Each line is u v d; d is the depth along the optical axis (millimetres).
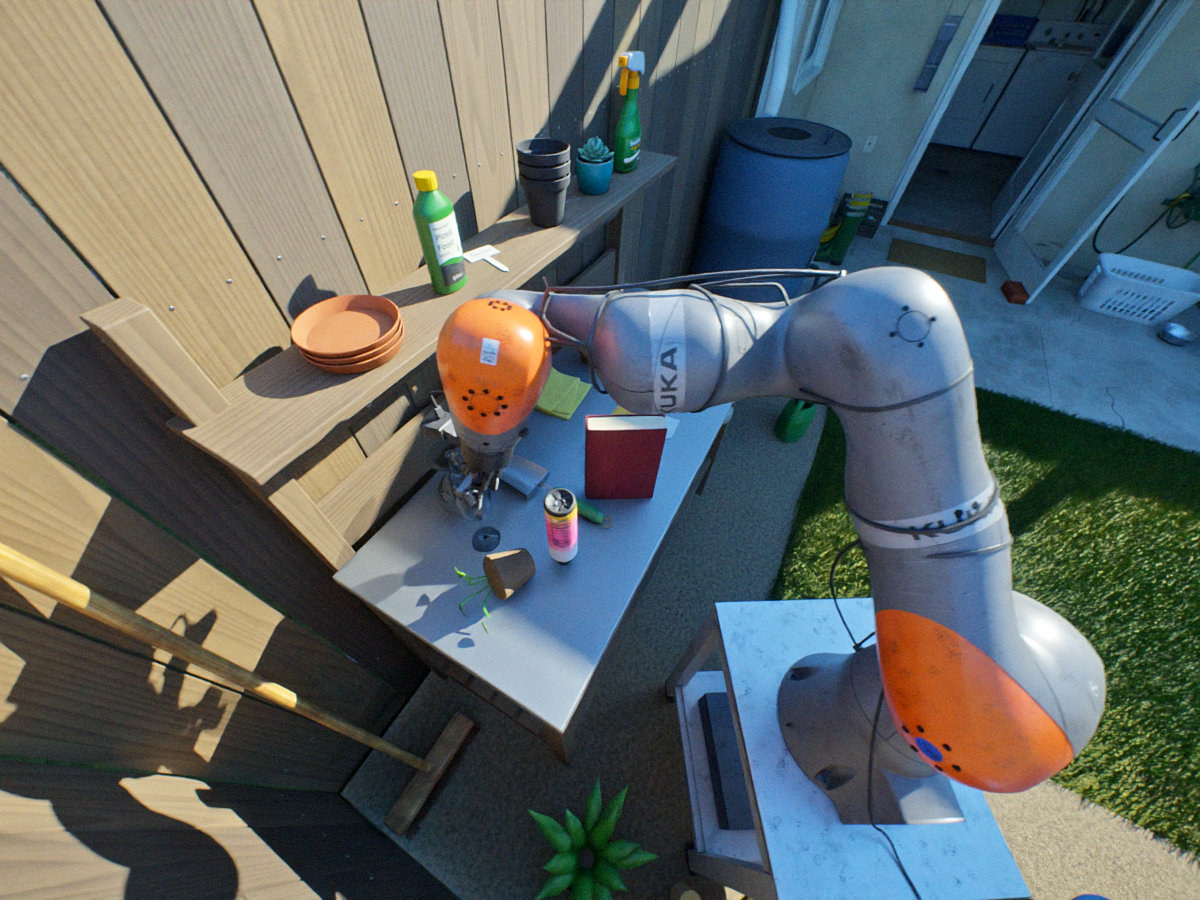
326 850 917
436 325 683
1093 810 1341
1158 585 1799
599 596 827
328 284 680
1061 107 3615
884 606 498
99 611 537
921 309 372
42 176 405
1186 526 1997
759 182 1800
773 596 1746
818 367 438
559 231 897
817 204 1845
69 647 568
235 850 702
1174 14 2532
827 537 1920
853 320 391
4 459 453
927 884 663
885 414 402
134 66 433
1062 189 3310
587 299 514
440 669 1332
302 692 997
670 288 2266
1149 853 1281
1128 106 2695
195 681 747
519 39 816
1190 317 3103
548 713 703
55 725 589
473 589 830
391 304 642
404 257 782
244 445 523
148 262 491
